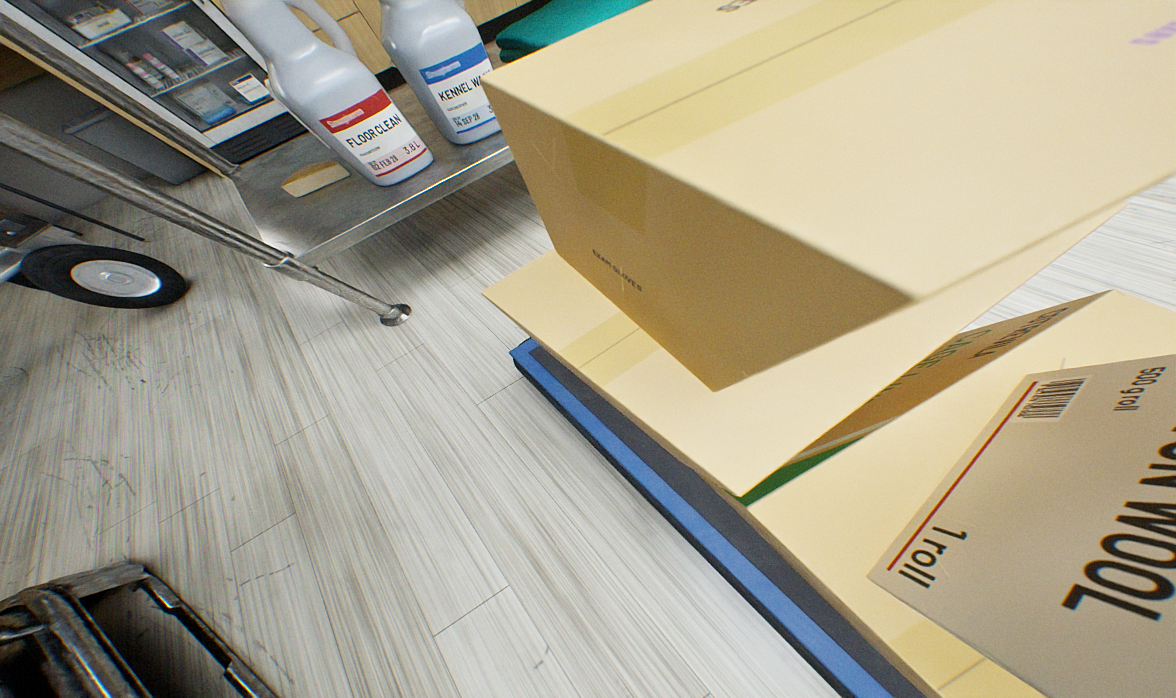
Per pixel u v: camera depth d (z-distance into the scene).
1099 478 0.111
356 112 0.438
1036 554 0.106
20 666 0.423
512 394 0.580
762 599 0.270
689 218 0.075
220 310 0.894
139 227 1.295
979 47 0.069
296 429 0.638
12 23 0.464
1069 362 0.173
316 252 0.509
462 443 0.552
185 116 1.206
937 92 0.065
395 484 0.540
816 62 0.079
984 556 0.117
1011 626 0.097
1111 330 0.176
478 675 0.396
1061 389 0.150
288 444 0.624
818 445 0.200
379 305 0.673
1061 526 0.108
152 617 0.511
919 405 0.177
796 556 0.156
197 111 1.211
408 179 0.549
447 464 0.539
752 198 0.061
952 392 0.177
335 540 0.514
